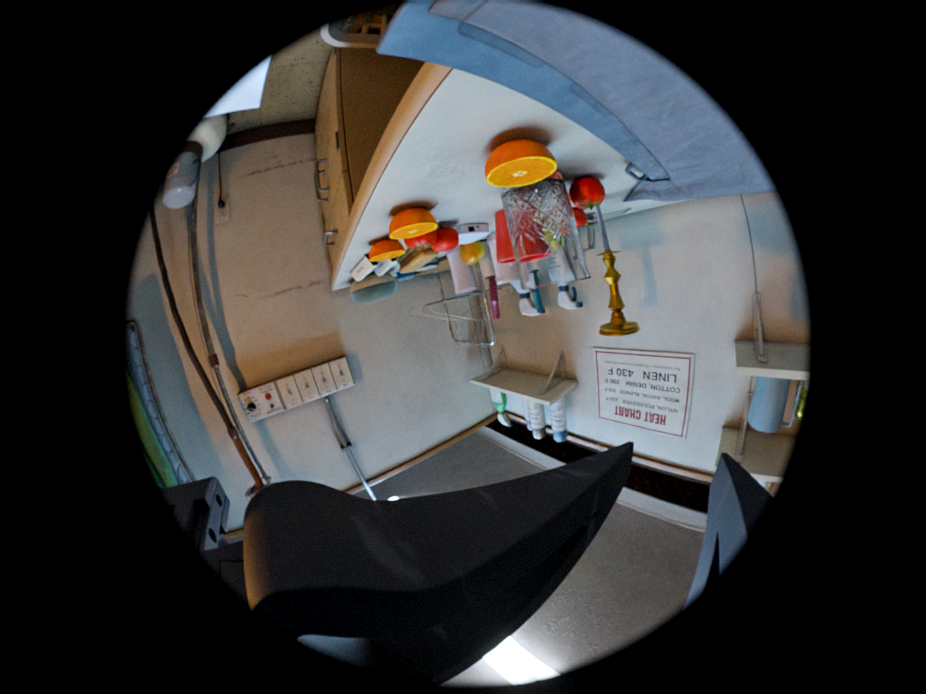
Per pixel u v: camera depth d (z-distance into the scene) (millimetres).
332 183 538
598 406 865
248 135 581
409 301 1092
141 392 320
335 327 917
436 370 1180
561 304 805
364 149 445
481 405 1340
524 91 110
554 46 65
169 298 420
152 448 287
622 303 432
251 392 692
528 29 54
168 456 369
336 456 918
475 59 79
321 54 395
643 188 332
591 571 1198
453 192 299
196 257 513
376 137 455
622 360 739
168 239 459
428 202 314
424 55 71
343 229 520
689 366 547
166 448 371
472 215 425
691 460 568
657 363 635
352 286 763
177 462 403
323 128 552
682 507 1208
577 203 317
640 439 735
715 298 445
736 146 111
